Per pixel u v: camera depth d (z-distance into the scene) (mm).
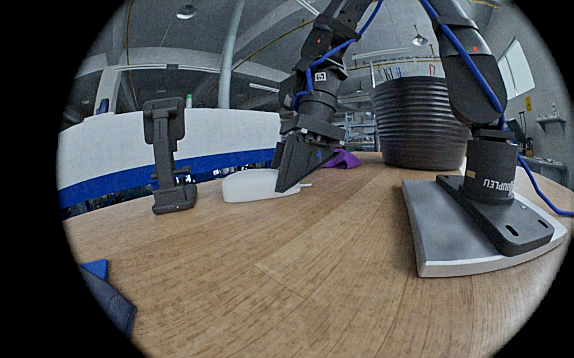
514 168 67
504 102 61
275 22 2116
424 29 2335
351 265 82
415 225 99
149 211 129
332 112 233
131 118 600
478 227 72
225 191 182
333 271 78
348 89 8562
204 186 261
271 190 200
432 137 295
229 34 1351
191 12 1081
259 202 189
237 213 155
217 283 61
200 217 138
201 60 3042
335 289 65
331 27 176
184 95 5861
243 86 6797
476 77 72
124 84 1844
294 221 141
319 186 253
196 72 4093
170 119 137
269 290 63
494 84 64
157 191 126
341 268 80
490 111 75
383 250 93
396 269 73
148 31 970
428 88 261
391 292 57
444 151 294
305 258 91
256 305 52
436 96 259
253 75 4683
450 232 78
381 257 86
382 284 64
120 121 510
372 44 3664
